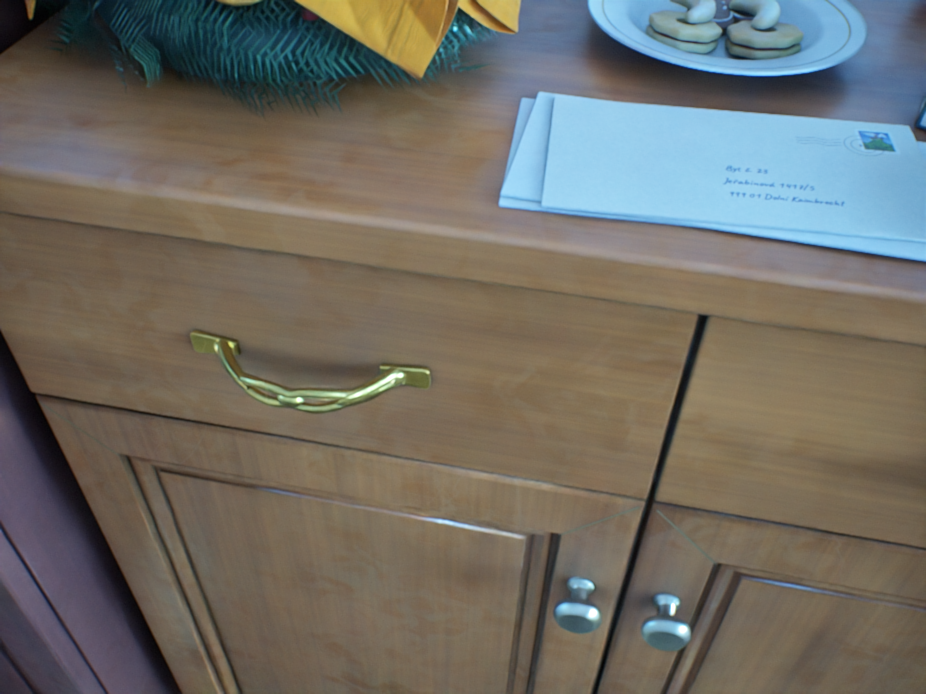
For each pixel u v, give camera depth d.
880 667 0.565
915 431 0.407
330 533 0.589
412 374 0.446
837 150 0.411
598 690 0.661
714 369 0.406
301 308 0.434
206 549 0.640
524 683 0.681
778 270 0.350
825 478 0.442
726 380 0.409
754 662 0.593
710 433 0.436
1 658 0.718
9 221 0.433
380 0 0.398
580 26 0.519
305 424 0.500
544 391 0.440
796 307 0.356
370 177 0.394
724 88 0.464
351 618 0.670
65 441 0.565
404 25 0.401
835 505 0.455
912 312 0.346
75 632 0.691
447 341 0.429
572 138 0.414
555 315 0.403
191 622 0.726
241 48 0.415
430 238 0.370
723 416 0.426
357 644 0.699
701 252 0.358
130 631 0.784
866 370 0.388
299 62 0.428
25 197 0.402
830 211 0.373
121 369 0.499
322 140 0.417
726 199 0.379
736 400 0.417
